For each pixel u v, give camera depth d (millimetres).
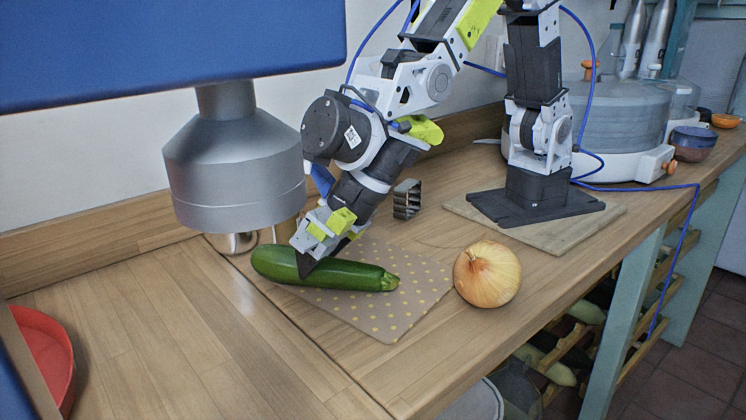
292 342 497
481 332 504
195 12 83
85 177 611
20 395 97
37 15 68
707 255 1517
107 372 461
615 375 1042
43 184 581
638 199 816
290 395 430
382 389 434
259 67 95
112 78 77
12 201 564
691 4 1234
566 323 1832
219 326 524
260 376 452
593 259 636
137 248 671
